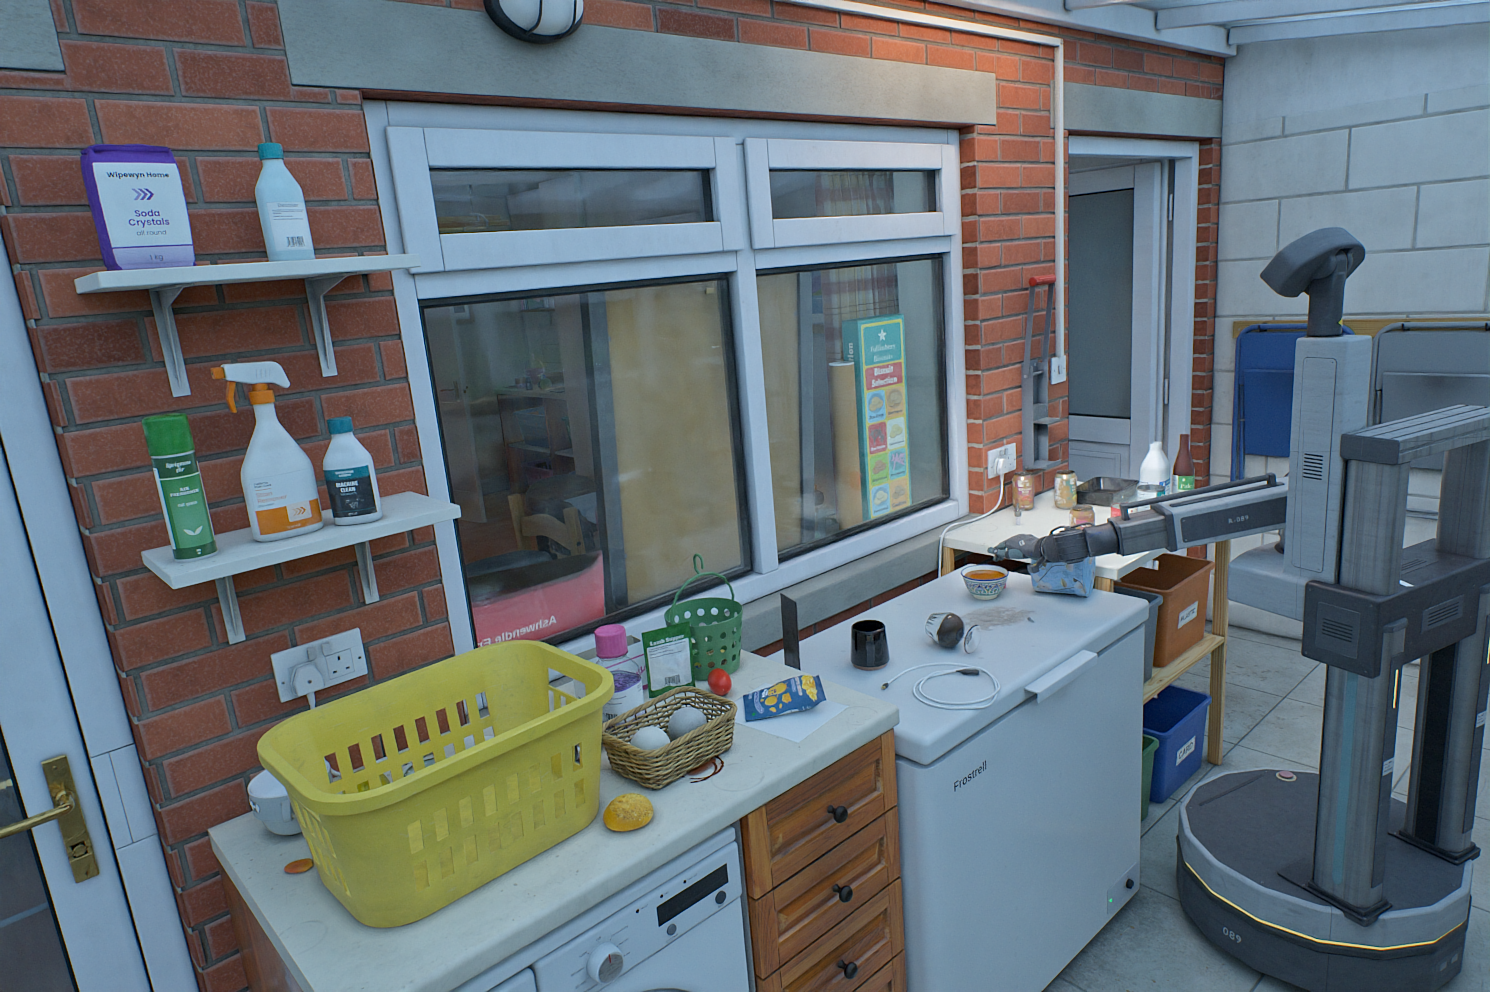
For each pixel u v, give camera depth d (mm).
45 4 1257
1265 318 3764
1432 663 2126
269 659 1552
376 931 1238
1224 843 2296
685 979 1483
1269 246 3696
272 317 1492
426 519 1496
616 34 1845
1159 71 3333
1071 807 2148
